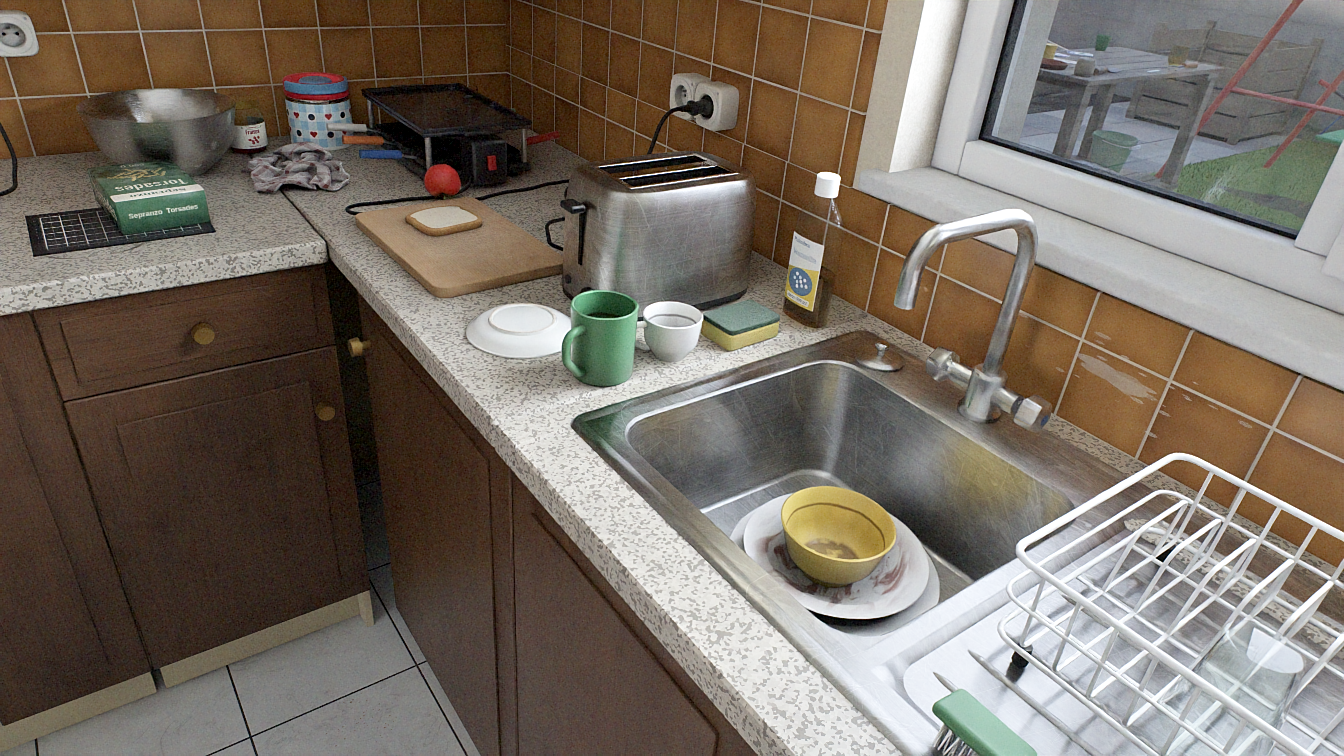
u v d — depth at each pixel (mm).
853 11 1170
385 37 1853
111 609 1453
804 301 1210
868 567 956
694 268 1194
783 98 1319
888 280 1236
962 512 1037
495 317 1136
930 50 1132
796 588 963
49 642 1412
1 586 1326
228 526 1506
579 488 868
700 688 751
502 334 1101
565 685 1019
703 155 1269
